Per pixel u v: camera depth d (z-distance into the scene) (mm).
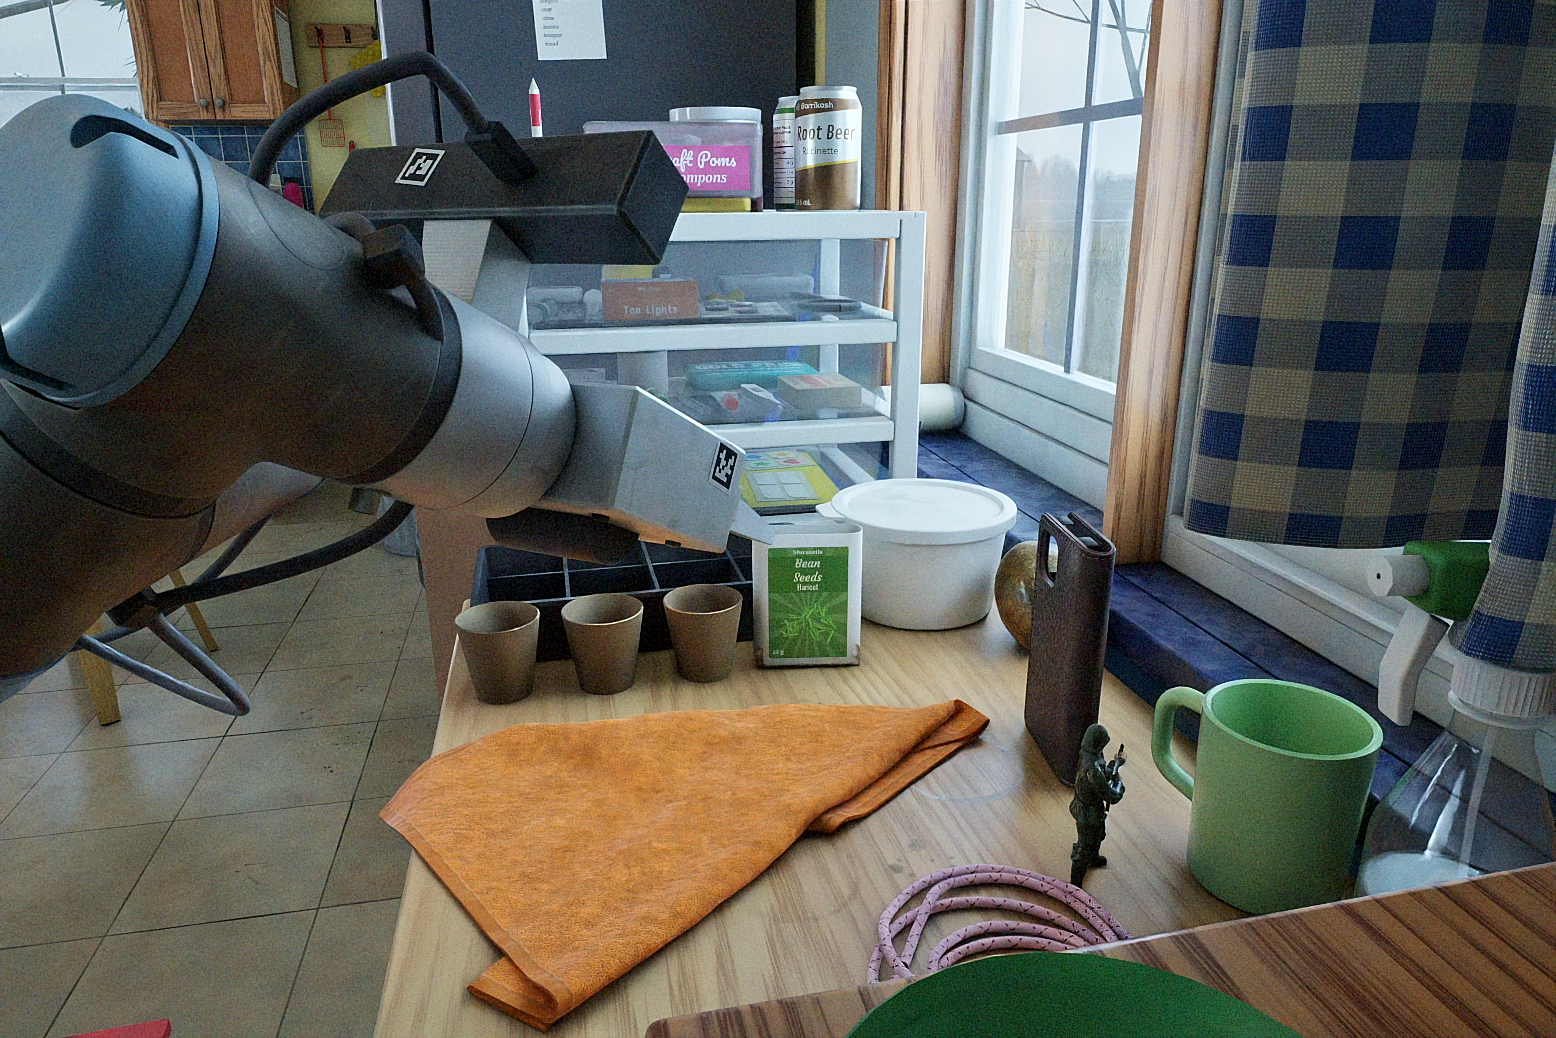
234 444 236
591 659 723
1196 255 790
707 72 1614
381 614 2674
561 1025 440
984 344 1324
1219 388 458
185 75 3873
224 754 1994
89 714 2152
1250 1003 241
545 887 525
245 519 326
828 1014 239
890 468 1023
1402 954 256
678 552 927
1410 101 400
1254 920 269
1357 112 405
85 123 196
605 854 549
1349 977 248
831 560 748
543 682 756
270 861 1668
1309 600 694
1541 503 332
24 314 189
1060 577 610
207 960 1447
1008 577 793
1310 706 533
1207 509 475
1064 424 1088
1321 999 241
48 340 191
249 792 1864
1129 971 214
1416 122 402
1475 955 255
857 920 504
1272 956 256
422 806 597
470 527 1363
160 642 2508
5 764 1957
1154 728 573
